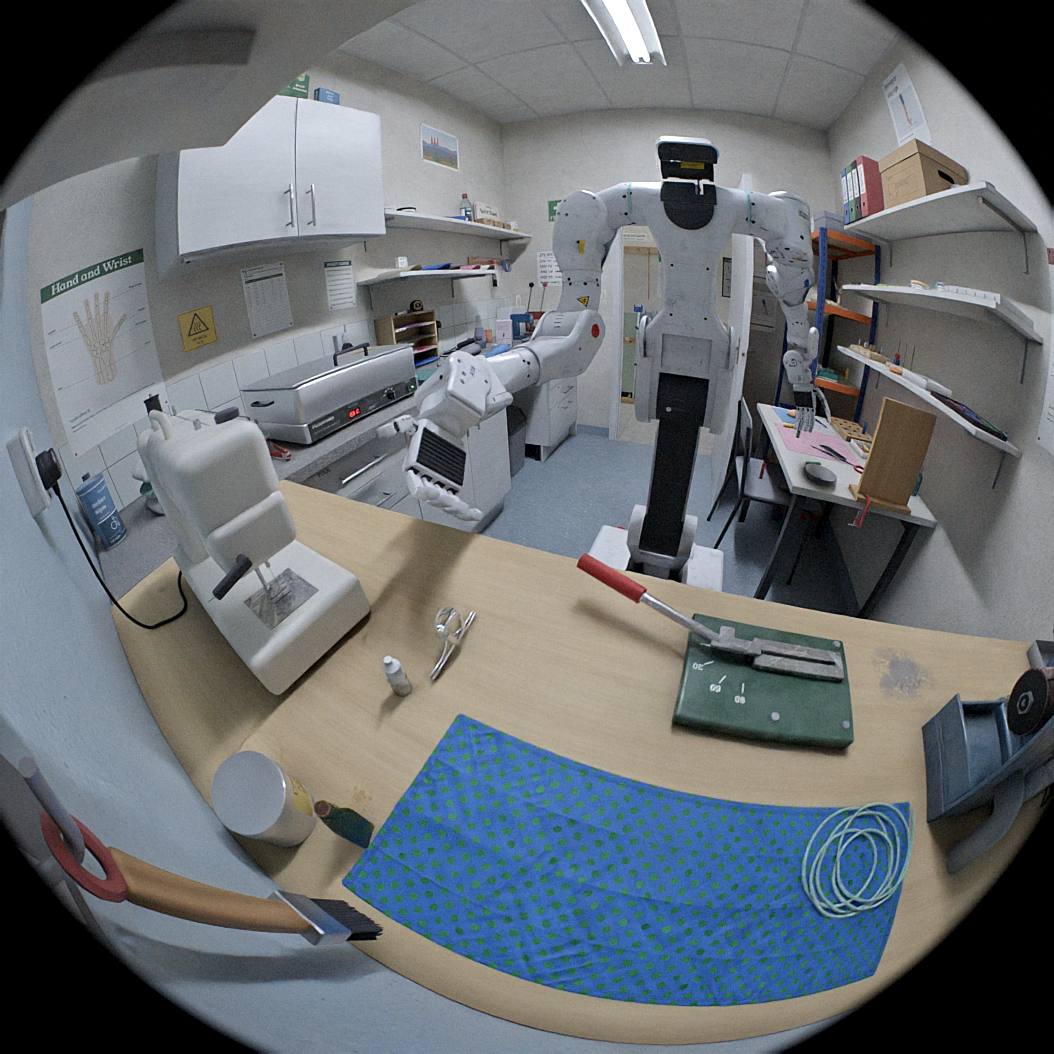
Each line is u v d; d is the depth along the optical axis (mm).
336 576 430
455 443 508
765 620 417
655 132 1697
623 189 565
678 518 969
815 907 106
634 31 669
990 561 446
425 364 1964
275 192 764
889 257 930
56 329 392
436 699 366
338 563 566
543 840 234
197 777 234
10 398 155
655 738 311
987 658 218
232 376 1111
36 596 128
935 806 110
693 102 1358
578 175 2131
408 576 538
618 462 2835
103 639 285
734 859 185
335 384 1041
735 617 430
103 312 546
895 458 804
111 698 190
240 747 284
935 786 130
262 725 315
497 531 2161
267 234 817
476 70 1182
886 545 1135
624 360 4063
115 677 243
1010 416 361
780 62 561
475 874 206
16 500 142
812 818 191
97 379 605
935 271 607
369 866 203
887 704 260
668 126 1626
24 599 101
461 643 433
